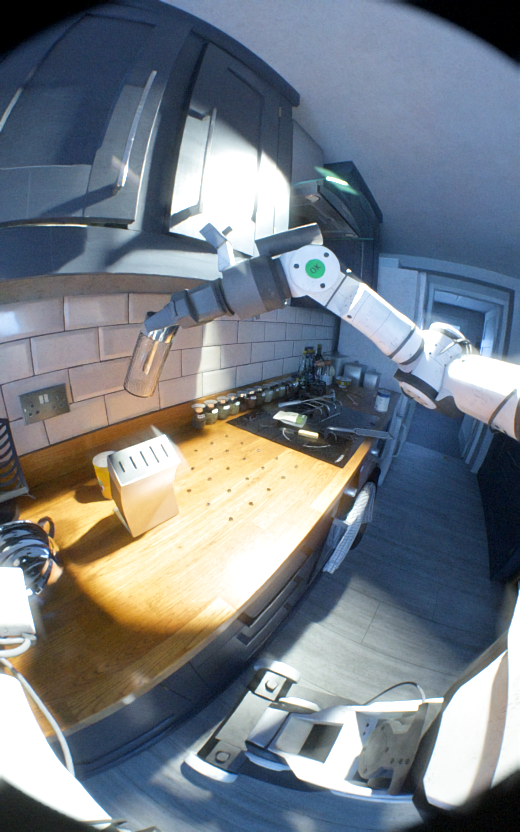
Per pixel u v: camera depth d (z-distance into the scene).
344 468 0.762
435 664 0.604
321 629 0.942
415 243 1.711
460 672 0.496
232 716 0.440
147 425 0.830
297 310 1.403
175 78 0.166
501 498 1.376
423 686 0.513
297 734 0.201
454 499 1.843
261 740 0.204
